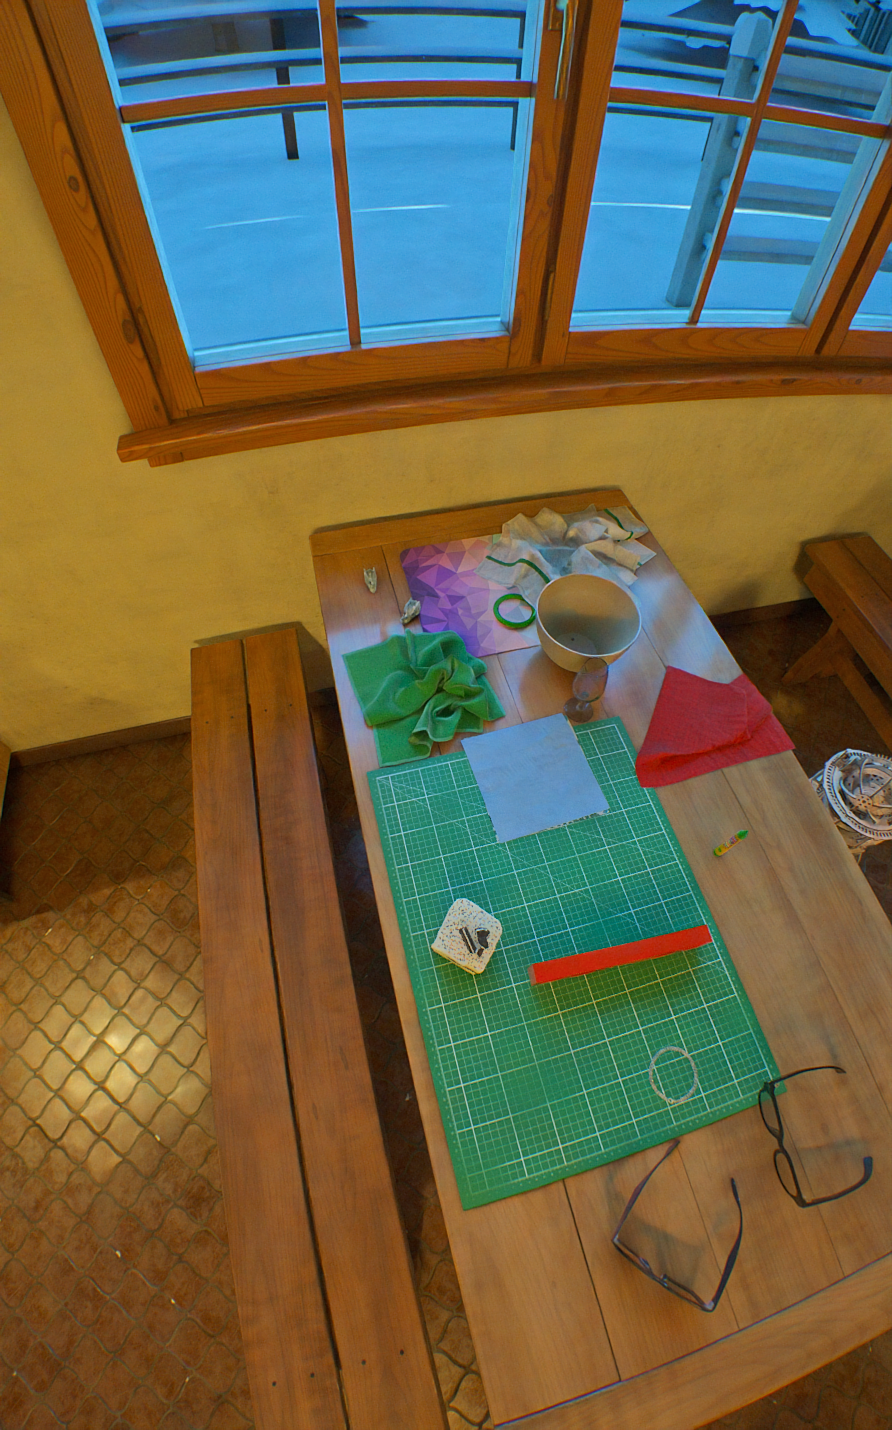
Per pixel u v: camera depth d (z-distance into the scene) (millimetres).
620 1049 703
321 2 546
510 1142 647
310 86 620
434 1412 678
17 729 1572
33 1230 1090
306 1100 908
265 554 1295
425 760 925
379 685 997
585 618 1049
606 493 1310
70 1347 975
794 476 1484
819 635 2067
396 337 953
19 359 814
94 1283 1045
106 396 908
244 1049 947
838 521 1699
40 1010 1348
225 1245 1105
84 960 1420
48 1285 1033
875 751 1799
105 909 1495
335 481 1180
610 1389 511
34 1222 1099
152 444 926
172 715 1712
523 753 932
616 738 952
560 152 750
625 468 1335
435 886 816
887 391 1252
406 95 652
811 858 844
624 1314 550
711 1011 727
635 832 863
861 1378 953
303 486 1170
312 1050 950
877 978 746
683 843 857
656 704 992
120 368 852
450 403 1004
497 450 1212
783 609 2068
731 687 1002
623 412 1198
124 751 1758
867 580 1602
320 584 1135
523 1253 586
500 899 807
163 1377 960
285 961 1029
